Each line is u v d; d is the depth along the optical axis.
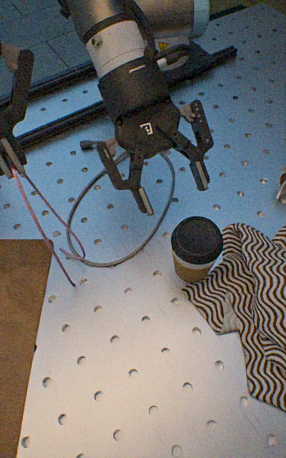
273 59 0.768
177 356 0.445
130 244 0.536
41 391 0.432
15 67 0.275
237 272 0.483
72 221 0.564
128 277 0.507
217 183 0.590
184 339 0.456
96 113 0.688
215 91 0.717
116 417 0.412
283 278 0.427
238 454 0.385
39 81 0.771
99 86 0.393
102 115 0.696
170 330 0.463
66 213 0.574
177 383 0.429
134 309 0.481
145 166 0.620
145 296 0.490
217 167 0.609
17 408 0.421
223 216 0.554
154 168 0.616
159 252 0.526
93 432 0.405
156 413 0.423
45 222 0.566
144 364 0.442
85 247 0.537
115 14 0.350
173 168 0.607
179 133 0.396
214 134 0.652
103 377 0.437
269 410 0.407
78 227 0.558
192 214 0.560
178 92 0.722
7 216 0.576
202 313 0.469
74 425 0.410
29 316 0.482
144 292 0.493
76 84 0.753
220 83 0.730
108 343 0.458
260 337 0.445
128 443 0.397
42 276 0.513
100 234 0.548
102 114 0.694
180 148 0.409
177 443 0.395
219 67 0.760
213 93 0.714
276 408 0.408
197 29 0.455
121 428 0.406
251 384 0.416
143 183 0.599
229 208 0.562
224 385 0.425
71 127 0.676
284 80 0.727
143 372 0.437
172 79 0.706
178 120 0.400
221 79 0.737
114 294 0.494
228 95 0.709
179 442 0.395
